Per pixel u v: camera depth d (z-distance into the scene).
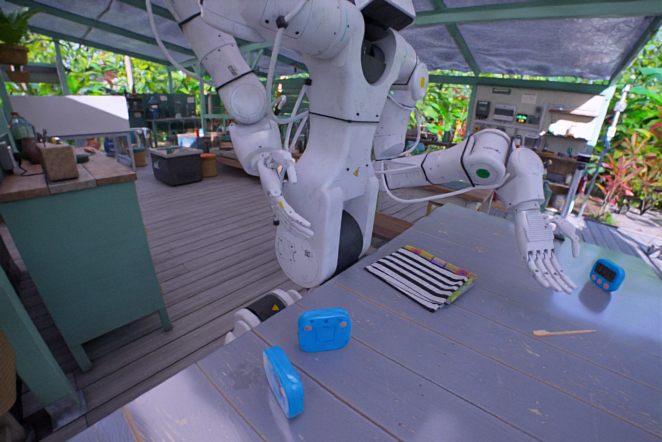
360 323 0.458
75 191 0.867
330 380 0.349
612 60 2.708
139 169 4.807
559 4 1.883
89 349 1.158
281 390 0.280
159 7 3.391
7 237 2.064
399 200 0.621
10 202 0.729
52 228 0.839
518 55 3.223
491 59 3.653
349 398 0.325
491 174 0.511
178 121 6.765
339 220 0.555
